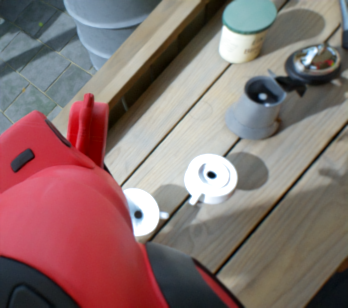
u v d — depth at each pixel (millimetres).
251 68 750
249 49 711
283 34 753
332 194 590
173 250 144
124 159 786
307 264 563
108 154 809
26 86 2139
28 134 230
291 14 765
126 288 89
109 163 798
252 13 662
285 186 625
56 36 2220
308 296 545
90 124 268
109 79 780
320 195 596
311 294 544
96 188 175
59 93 1996
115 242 107
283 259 579
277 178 636
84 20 1432
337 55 638
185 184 703
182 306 106
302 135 650
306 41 724
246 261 600
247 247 609
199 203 676
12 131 237
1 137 241
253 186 648
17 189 133
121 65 782
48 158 217
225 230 636
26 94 2108
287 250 582
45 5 2412
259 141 678
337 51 643
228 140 704
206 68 798
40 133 226
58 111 1938
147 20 808
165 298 108
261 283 578
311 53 652
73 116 273
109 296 79
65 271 78
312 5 753
